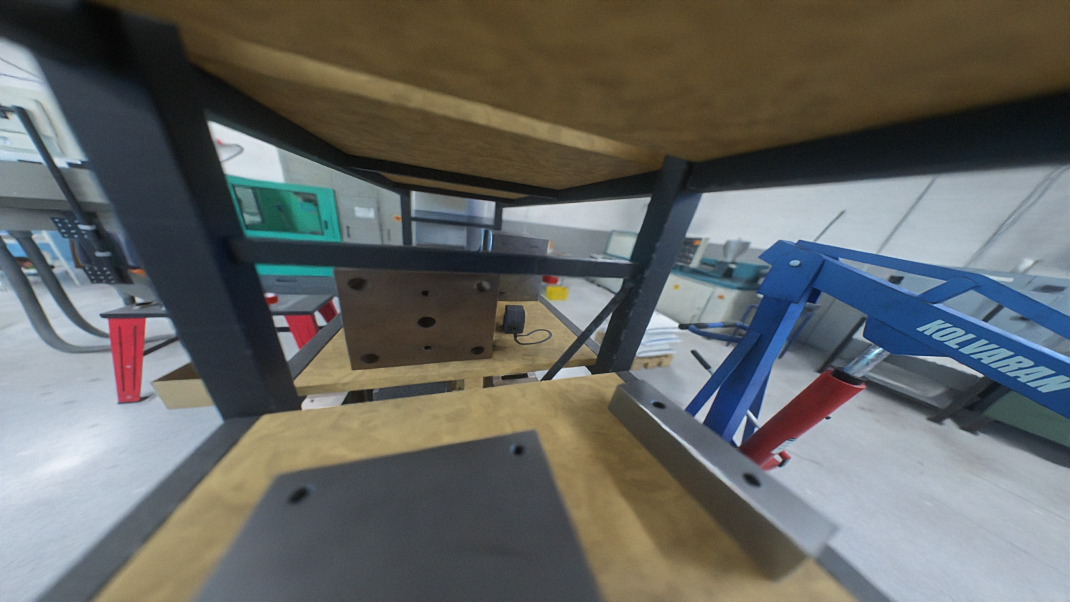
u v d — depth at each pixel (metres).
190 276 0.207
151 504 0.190
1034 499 1.300
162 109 0.166
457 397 0.337
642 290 0.374
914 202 2.394
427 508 0.175
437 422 0.293
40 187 1.330
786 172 0.222
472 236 1.679
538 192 0.647
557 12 0.111
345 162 0.498
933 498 1.241
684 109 0.181
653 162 0.335
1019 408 1.623
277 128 0.297
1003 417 1.669
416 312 0.357
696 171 0.302
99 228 1.484
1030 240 1.926
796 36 0.109
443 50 0.146
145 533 0.175
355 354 0.356
